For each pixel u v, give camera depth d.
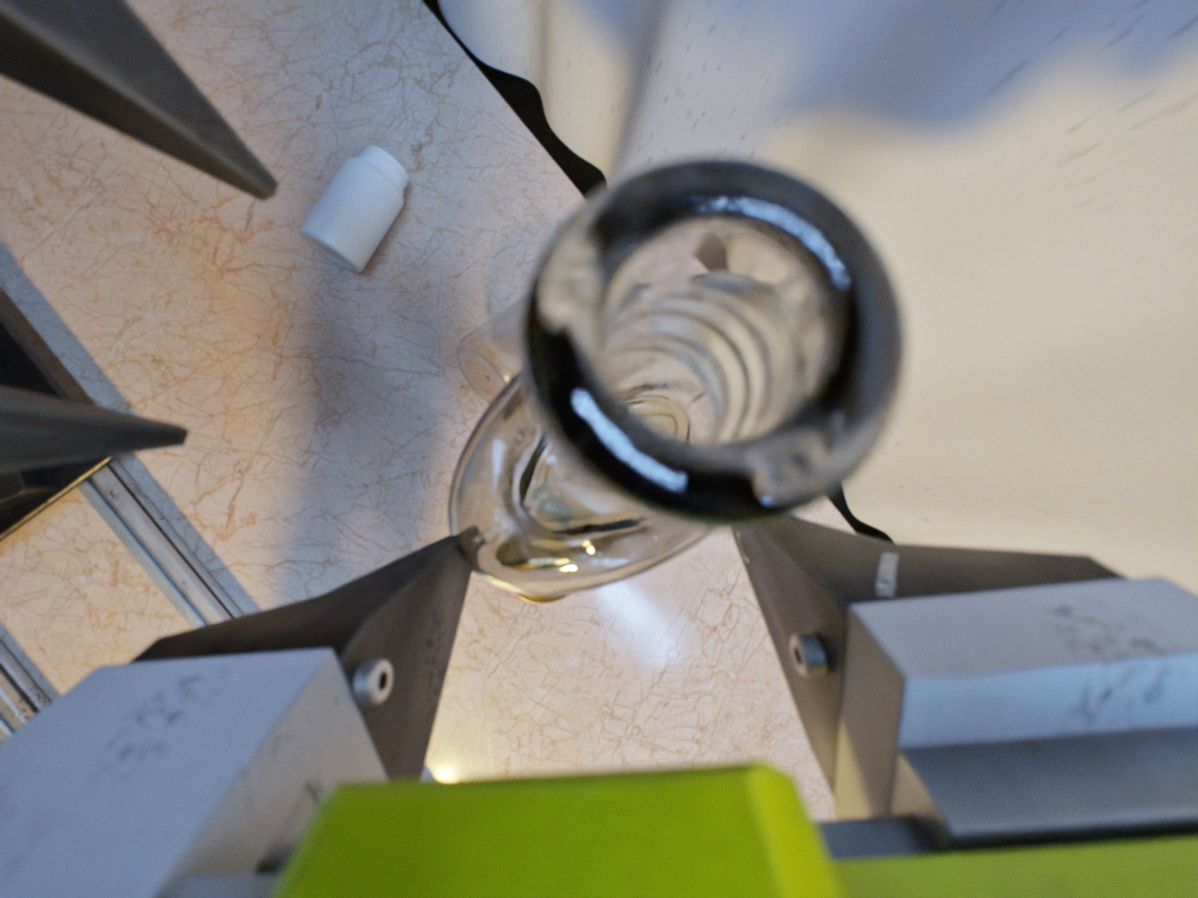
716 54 0.211
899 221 0.197
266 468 0.338
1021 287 0.185
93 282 0.335
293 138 0.360
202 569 0.324
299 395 0.345
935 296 0.214
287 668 0.058
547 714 0.347
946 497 0.291
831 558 0.070
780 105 0.220
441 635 0.094
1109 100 0.126
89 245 0.336
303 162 0.359
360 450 0.347
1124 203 0.141
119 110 0.057
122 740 0.051
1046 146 0.144
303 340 0.349
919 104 0.162
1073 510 0.221
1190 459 0.174
